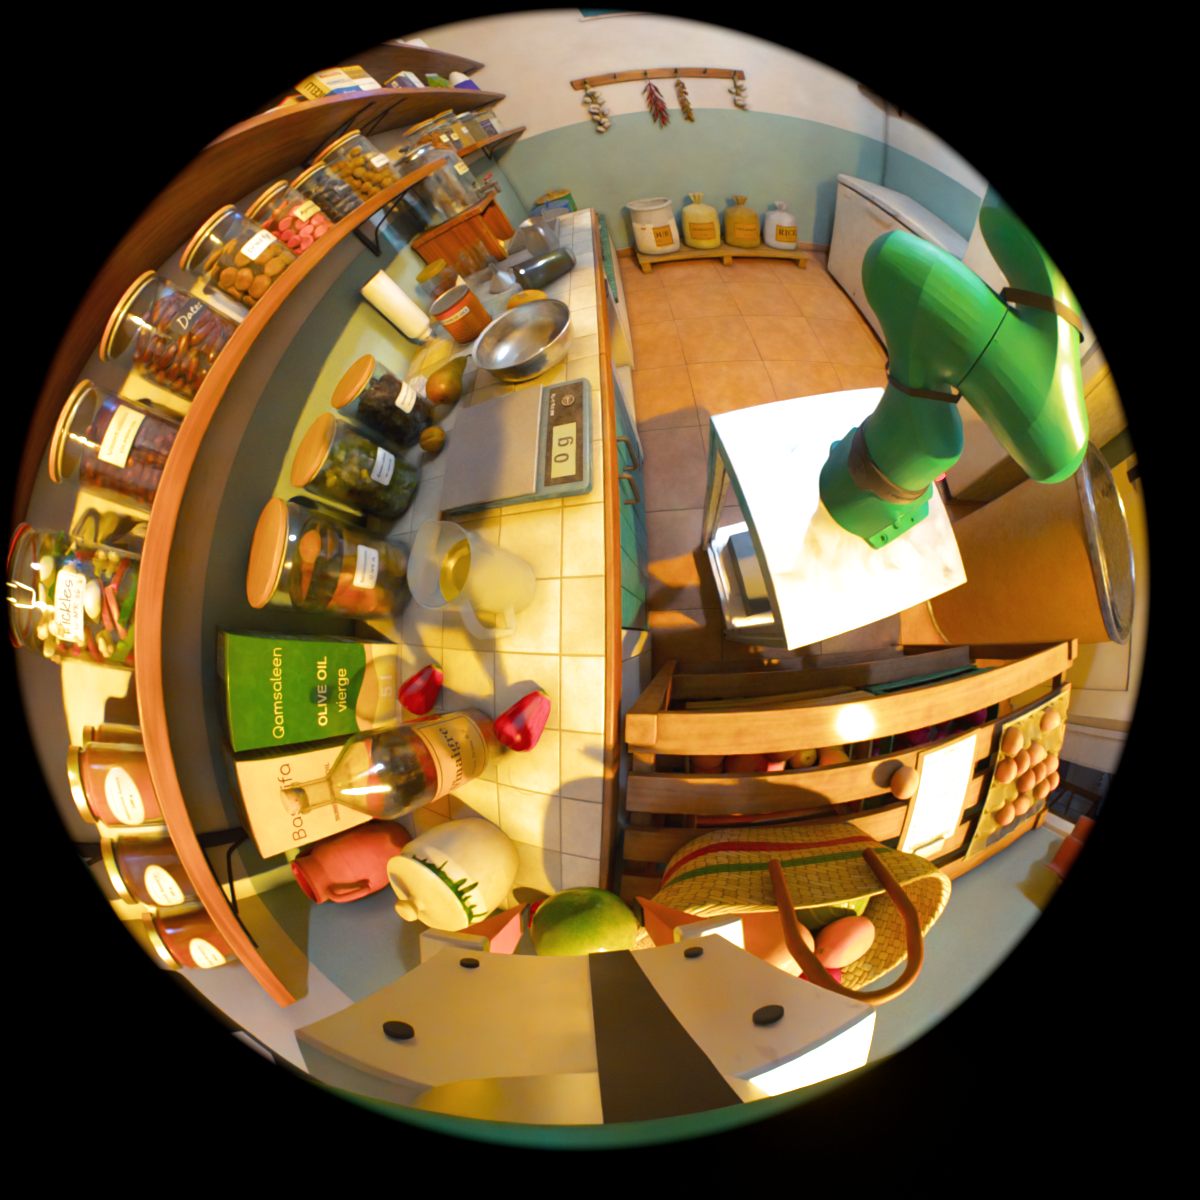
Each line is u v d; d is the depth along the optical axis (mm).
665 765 697
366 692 436
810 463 408
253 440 333
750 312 1285
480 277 683
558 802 377
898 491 246
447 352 624
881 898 142
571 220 632
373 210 204
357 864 303
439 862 277
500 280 593
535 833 378
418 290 642
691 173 852
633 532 898
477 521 490
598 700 385
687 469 1284
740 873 204
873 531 335
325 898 227
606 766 366
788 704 530
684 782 350
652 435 1360
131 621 95
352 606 421
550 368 473
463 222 507
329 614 393
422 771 265
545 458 432
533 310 477
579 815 365
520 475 430
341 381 437
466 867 285
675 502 1280
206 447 248
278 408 367
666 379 1383
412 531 539
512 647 435
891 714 269
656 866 505
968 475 628
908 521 330
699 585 1199
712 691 695
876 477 263
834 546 381
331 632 507
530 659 423
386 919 274
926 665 498
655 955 53
